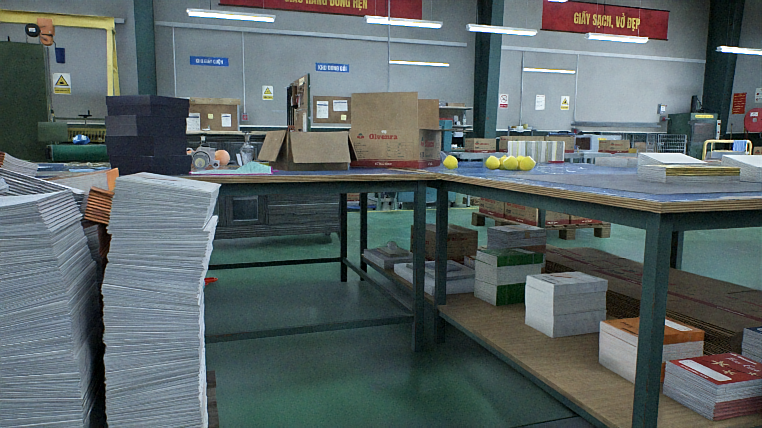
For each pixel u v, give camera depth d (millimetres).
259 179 2007
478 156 7642
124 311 1028
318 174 2116
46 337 984
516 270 2425
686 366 1512
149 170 1914
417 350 2337
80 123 8653
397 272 2957
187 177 1929
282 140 2310
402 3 10031
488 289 2446
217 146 4322
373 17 8139
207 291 3258
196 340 1072
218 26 9071
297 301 3068
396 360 2247
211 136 4290
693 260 4230
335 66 9802
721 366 1513
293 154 2286
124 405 1048
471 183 2011
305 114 6126
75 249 1094
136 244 1023
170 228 1034
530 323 2138
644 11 11722
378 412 1813
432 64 10314
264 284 3427
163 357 1055
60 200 1090
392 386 2007
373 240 4993
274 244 4764
